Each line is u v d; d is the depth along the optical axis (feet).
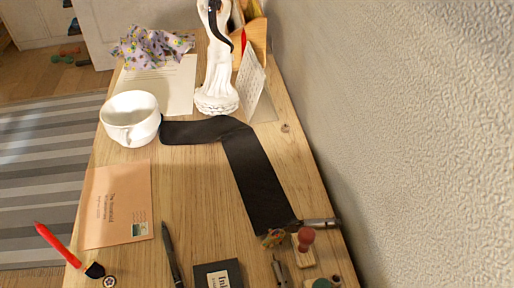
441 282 0.949
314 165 2.047
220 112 2.338
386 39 1.138
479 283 0.781
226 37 1.990
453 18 0.780
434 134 0.938
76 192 5.046
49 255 4.250
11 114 6.503
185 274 1.550
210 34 1.964
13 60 8.258
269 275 1.549
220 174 1.998
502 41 0.640
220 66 2.133
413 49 0.984
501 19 0.633
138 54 2.799
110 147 2.163
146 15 6.764
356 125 1.512
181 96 2.547
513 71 0.624
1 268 4.072
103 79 7.376
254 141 2.187
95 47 7.078
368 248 1.505
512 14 0.604
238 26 2.783
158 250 1.639
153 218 1.775
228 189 1.919
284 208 1.815
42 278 4.024
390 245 1.283
